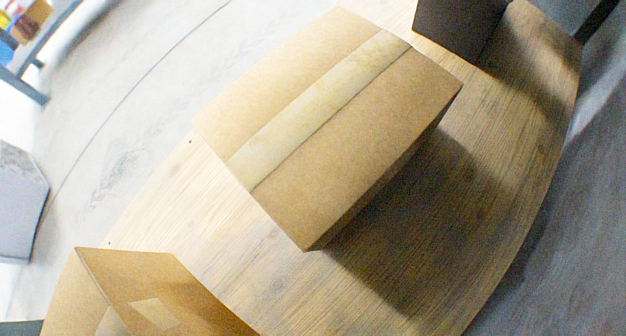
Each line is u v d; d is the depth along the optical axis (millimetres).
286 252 404
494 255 358
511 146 407
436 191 403
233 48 842
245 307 384
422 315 348
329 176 267
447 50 484
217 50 851
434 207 396
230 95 313
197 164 470
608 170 264
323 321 365
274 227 419
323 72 307
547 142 397
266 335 366
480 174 401
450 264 366
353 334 353
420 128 270
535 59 456
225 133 298
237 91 314
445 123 436
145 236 440
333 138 279
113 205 720
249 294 390
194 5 977
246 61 813
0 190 528
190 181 462
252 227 423
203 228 432
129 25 1034
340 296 374
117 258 274
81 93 935
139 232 444
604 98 348
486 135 420
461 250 370
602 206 245
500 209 378
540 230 399
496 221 374
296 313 373
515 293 347
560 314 213
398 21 521
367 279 377
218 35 877
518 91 437
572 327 177
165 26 961
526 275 352
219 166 463
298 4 877
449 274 361
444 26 434
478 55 431
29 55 744
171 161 480
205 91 798
